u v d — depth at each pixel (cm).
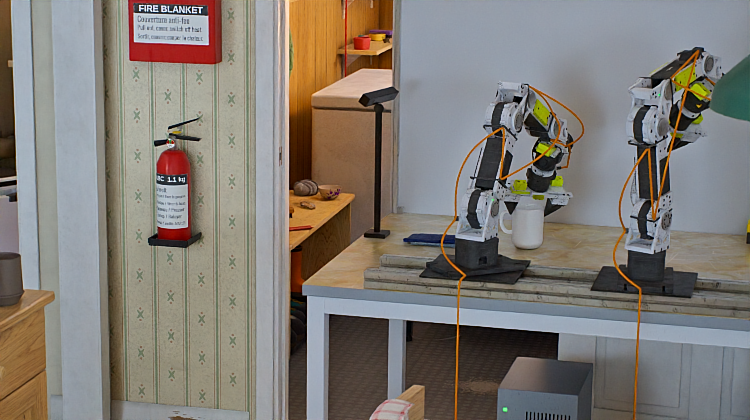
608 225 468.5
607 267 401.9
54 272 542.0
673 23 452.7
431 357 628.4
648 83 383.0
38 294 379.8
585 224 470.2
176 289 533.7
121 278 537.2
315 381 406.0
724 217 459.8
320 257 711.7
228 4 510.4
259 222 521.3
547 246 443.2
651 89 375.4
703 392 489.0
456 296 391.4
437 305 393.0
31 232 539.6
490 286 390.0
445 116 474.1
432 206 480.5
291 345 632.4
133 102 523.9
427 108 475.0
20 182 536.8
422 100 474.9
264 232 521.7
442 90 472.8
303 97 758.3
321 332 403.0
